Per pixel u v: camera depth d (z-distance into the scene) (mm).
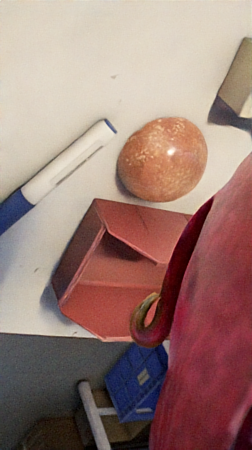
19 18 283
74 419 2462
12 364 1930
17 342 1835
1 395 2071
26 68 307
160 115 372
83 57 316
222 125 402
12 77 308
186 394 62
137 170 372
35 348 1907
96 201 401
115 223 388
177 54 339
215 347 62
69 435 2372
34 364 1988
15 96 318
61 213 406
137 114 364
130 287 503
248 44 344
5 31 285
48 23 291
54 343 1930
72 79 324
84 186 395
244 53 347
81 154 350
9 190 370
